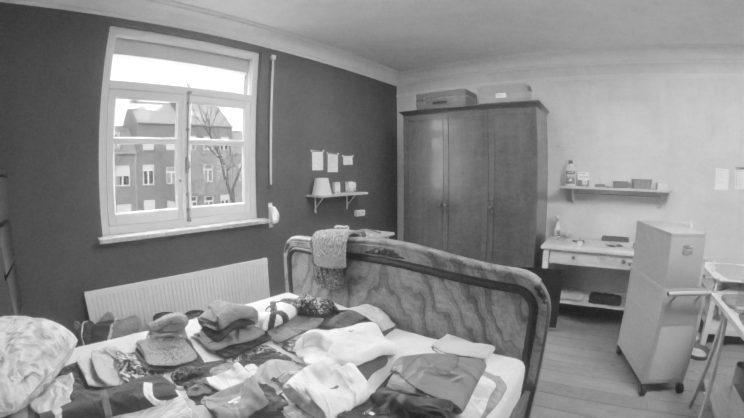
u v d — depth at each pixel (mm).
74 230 1715
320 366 1127
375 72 4111
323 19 2671
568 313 3070
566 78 3178
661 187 2520
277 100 3053
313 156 3456
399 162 4616
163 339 1328
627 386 1709
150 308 2099
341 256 1867
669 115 2536
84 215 1772
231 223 2660
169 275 2303
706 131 2301
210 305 1512
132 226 2104
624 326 2094
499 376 1178
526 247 3075
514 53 3360
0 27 1158
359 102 3969
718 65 2123
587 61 2989
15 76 1300
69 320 1651
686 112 2415
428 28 2877
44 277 1532
